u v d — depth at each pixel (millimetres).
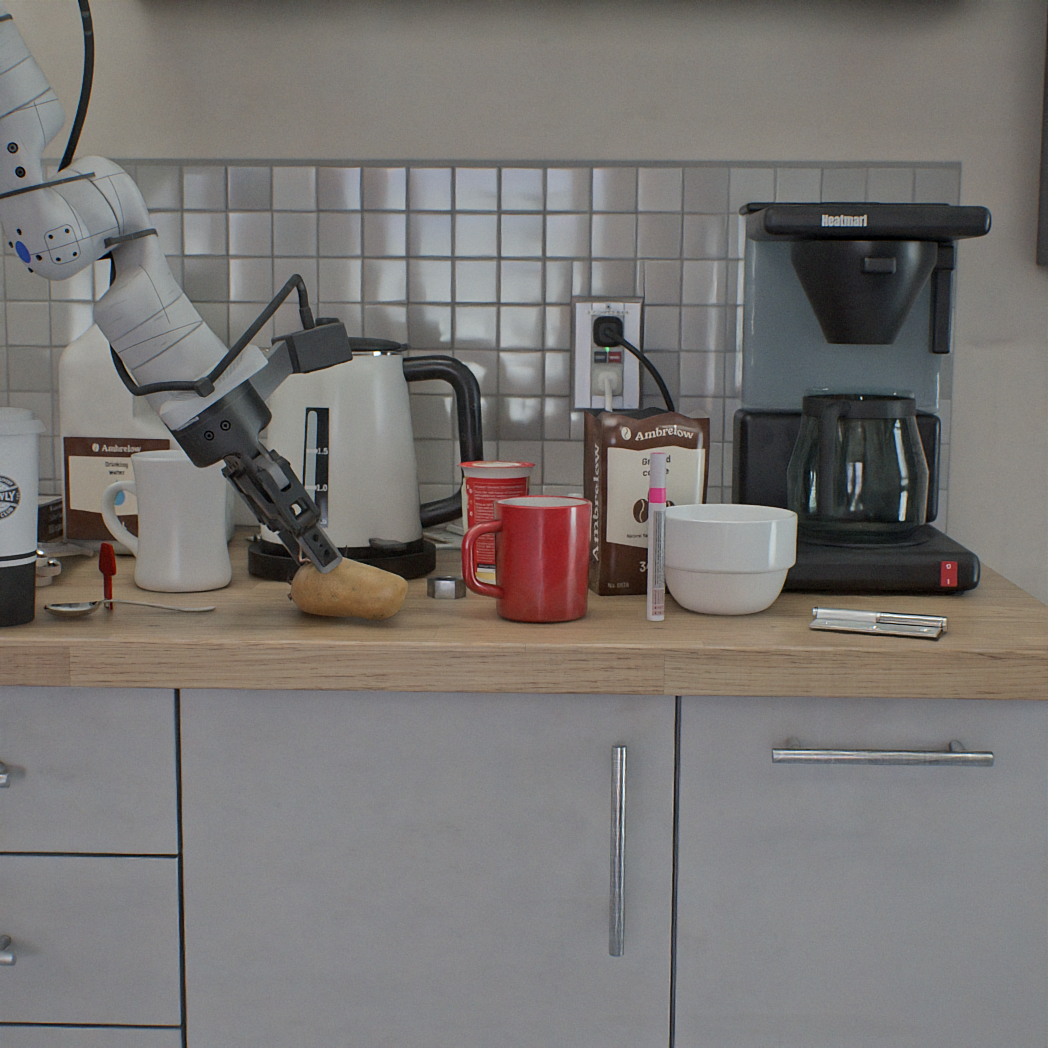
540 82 1864
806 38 1848
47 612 1432
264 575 1606
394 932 1393
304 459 1587
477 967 1395
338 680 1326
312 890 1391
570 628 1378
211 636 1337
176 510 1519
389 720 1370
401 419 1618
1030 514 1907
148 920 1399
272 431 1622
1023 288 1875
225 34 1868
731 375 1895
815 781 1365
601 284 1887
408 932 1393
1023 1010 1384
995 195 1863
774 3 1845
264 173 1884
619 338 1763
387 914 1391
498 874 1384
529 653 1319
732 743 1363
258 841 1387
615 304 1848
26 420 1360
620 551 1525
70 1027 1414
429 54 1864
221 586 1550
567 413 1907
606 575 1525
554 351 1899
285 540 1430
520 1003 1397
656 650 1315
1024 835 1365
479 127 1872
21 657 1332
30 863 1396
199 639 1327
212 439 1342
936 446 1703
